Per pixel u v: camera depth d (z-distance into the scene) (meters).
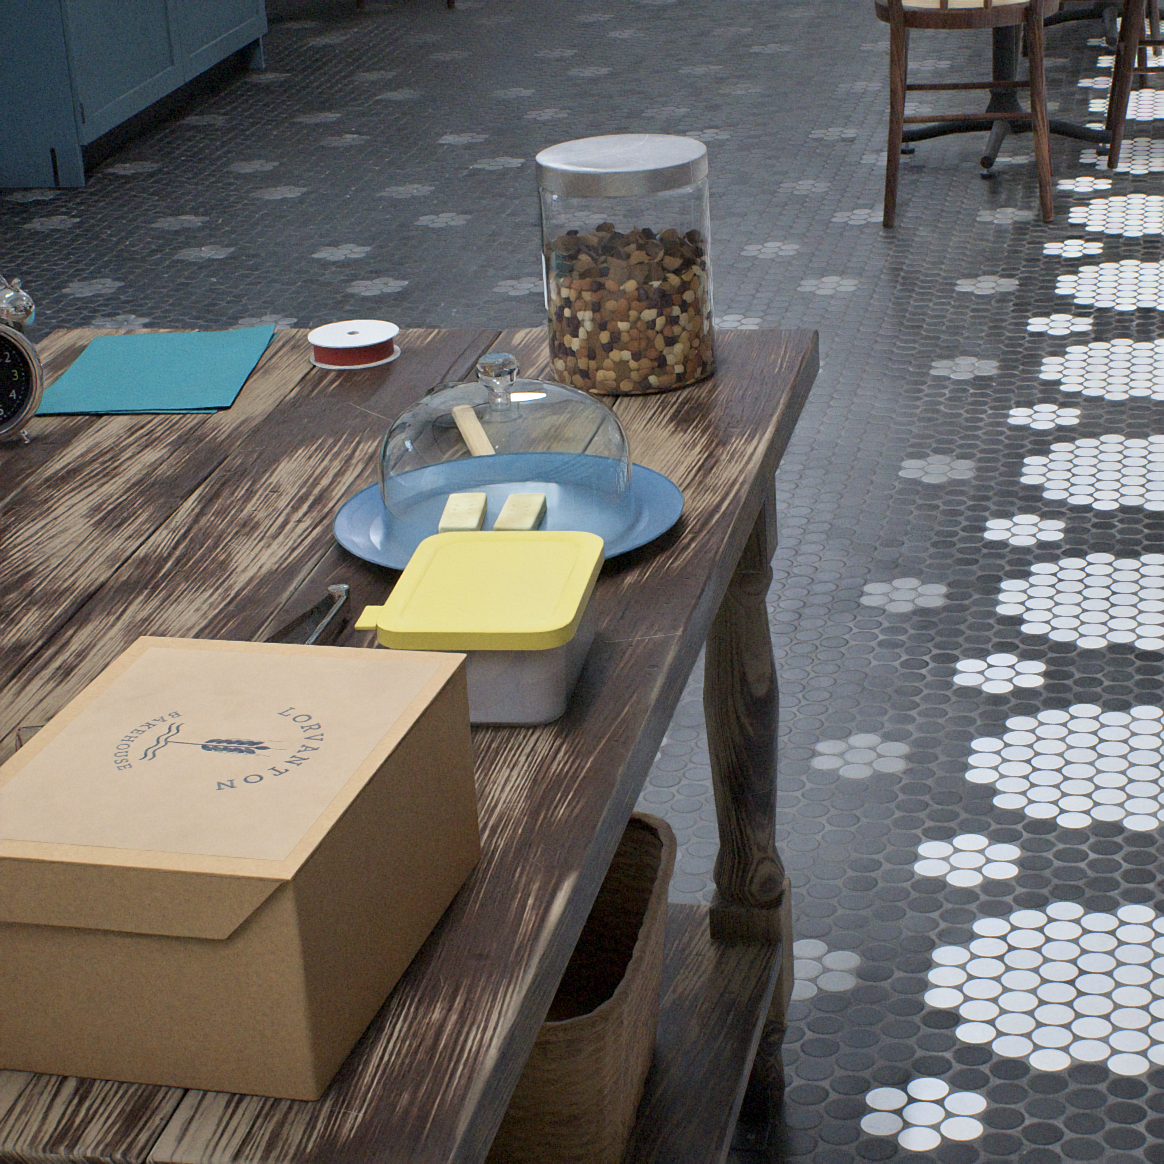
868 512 4.407
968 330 5.293
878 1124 2.781
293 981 1.365
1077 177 6.356
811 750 3.602
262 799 1.422
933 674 3.803
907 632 3.945
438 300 5.718
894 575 4.151
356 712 1.516
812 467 4.622
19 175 6.909
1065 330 5.255
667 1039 2.545
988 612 3.996
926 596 4.066
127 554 2.138
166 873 1.357
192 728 1.510
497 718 1.810
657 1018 2.521
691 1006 2.597
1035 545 4.230
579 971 2.605
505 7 8.898
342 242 6.212
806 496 4.493
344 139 7.210
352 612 1.997
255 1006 1.377
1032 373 5.022
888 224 6.048
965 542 4.259
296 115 7.529
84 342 2.692
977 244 5.868
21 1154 1.366
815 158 6.689
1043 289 5.522
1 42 6.787
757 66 7.768
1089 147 6.623
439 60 8.135
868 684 3.785
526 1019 1.485
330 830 1.388
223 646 1.617
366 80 7.922
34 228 6.511
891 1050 2.909
